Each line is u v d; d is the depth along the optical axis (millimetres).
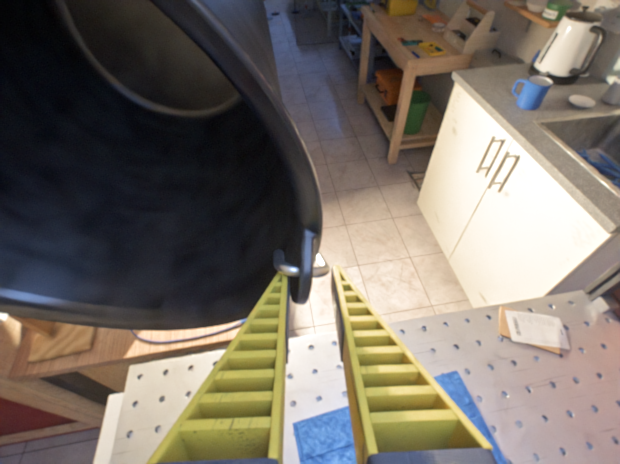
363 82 2793
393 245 1879
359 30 2945
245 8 184
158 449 100
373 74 2990
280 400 115
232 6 158
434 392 119
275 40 4014
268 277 231
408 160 2393
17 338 786
